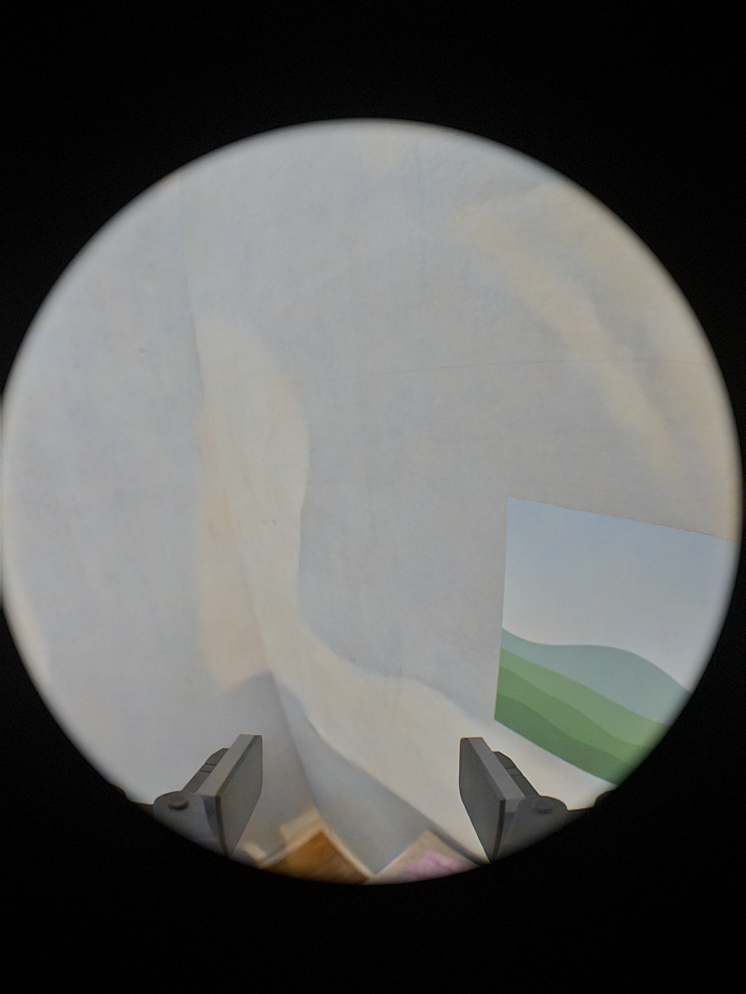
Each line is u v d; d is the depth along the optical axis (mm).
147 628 445
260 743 102
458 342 147
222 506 487
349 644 324
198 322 386
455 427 162
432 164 125
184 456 436
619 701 132
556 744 165
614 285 96
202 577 488
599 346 106
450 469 172
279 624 481
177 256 369
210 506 475
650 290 88
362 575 268
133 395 378
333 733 457
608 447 114
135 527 411
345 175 161
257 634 577
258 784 97
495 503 158
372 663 300
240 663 565
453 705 228
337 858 757
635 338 97
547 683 160
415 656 245
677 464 98
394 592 241
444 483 178
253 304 274
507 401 139
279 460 320
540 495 140
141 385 381
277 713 649
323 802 712
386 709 307
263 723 629
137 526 413
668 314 86
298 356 245
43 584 345
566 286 108
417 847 293
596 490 122
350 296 188
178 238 363
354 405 214
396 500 210
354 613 297
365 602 277
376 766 376
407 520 208
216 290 323
